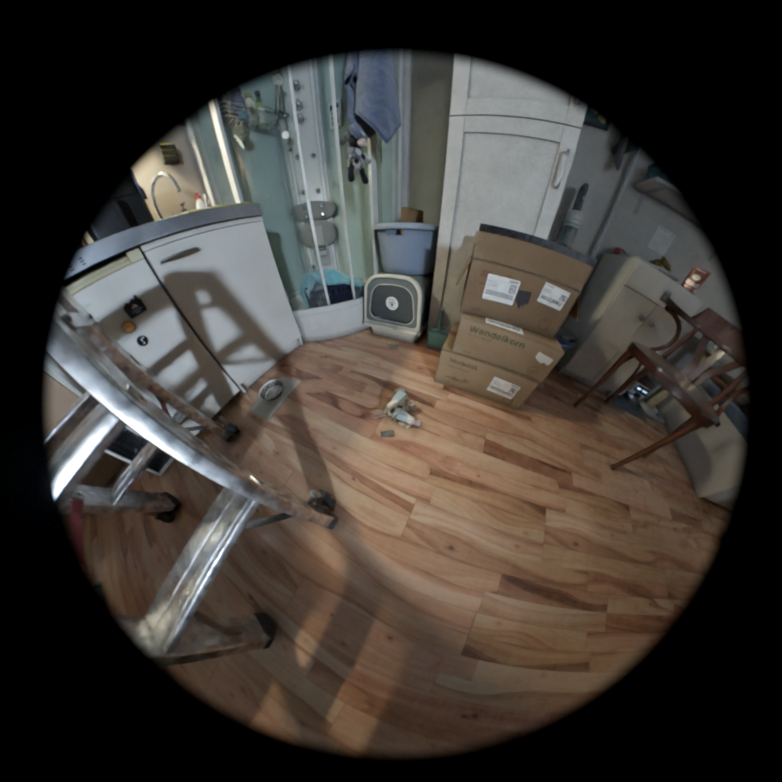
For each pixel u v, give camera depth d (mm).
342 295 1061
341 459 594
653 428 627
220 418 541
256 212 426
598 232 465
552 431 659
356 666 204
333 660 209
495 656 203
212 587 267
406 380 853
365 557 400
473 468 573
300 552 392
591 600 234
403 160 610
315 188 802
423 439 650
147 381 212
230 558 340
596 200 360
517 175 315
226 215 342
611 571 268
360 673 192
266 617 249
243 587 295
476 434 661
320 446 623
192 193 329
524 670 159
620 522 362
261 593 296
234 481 212
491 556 388
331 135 507
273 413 717
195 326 453
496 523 449
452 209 508
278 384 815
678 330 277
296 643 225
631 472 478
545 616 246
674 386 245
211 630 130
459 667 197
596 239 497
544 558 357
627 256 360
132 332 250
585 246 560
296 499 360
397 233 898
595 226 454
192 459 160
